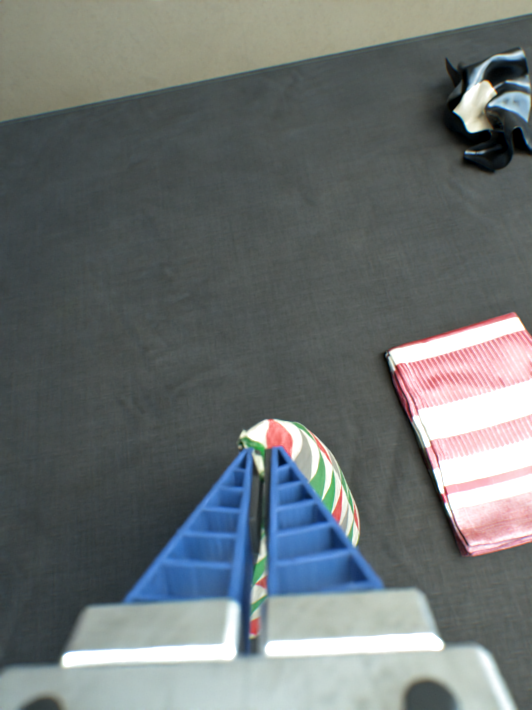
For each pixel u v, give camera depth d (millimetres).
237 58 830
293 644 72
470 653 60
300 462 199
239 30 788
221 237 672
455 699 53
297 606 78
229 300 632
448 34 784
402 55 776
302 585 94
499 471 510
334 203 676
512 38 766
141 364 609
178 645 73
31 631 502
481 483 507
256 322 616
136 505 542
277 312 618
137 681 60
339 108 745
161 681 60
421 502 514
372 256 637
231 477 130
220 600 81
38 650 495
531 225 631
